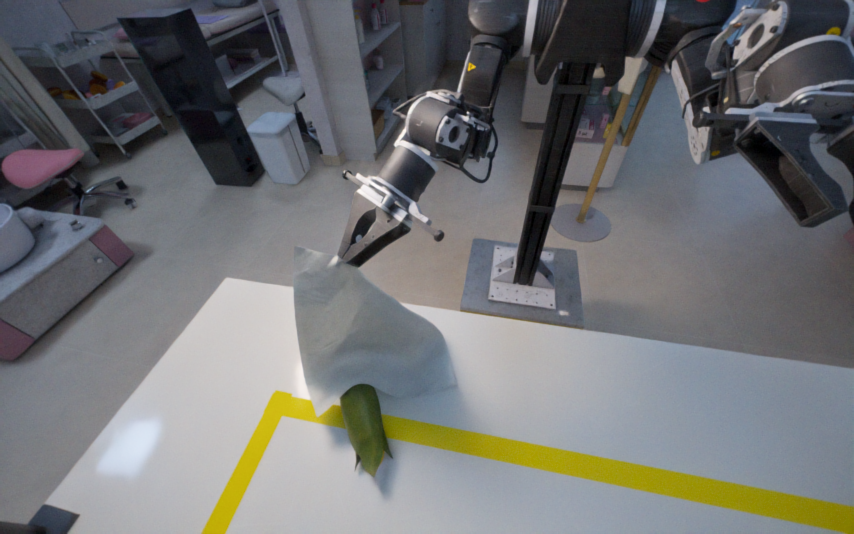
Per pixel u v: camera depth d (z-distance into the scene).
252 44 4.304
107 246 1.783
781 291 1.575
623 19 0.525
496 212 2.073
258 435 0.554
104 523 0.482
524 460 0.512
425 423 0.555
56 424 1.302
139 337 1.561
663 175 2.263
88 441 1.254
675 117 2.836
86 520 0.485
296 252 0.433
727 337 1.426
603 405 0.562
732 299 1.557
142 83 3.136
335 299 0.451
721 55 0.487
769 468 0.491
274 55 4.344
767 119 0.261
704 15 0.501
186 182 2.477
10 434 1.284
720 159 2.365
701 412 0.548
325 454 0.530
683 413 0.548
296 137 2.297
